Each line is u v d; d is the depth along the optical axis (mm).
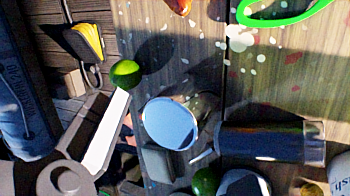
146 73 383
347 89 254
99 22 1381
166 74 364
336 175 267
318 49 249
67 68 1708
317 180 326
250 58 289
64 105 2029
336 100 265
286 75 278
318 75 261
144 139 469
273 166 351
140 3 326
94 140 57
